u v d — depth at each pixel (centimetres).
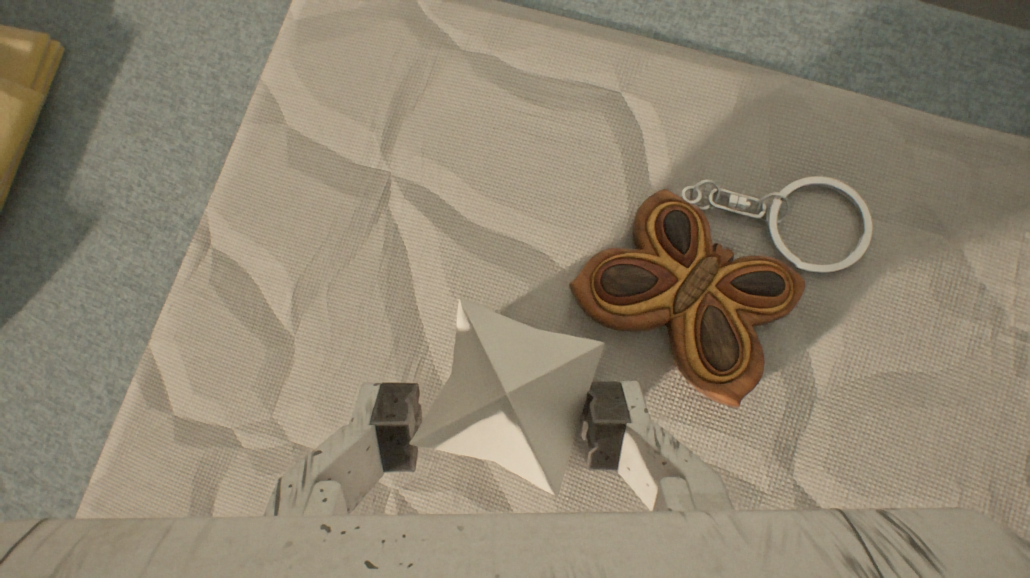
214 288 18.8
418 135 18.7
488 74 18.6
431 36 19.1
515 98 18.4
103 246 19.6
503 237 17.8
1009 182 16.2
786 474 15.9
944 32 17.1
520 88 18.4
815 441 15.9
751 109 17.4
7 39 20.4
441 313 17.7
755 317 15.6
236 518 10.1
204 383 18.3
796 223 16.8
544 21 18.6
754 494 15.9
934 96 16.9
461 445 14.0
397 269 18.1
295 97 19.4
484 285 17.7
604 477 16.5
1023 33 17.1
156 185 19.7
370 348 17.9
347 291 18.2
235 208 19.1
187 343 18.6
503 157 18.2
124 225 19.6
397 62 19.1
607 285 16.0
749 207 16.7
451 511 16.9
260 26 20.0
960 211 16.3
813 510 10.5
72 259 19.6
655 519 10.2
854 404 15.9
